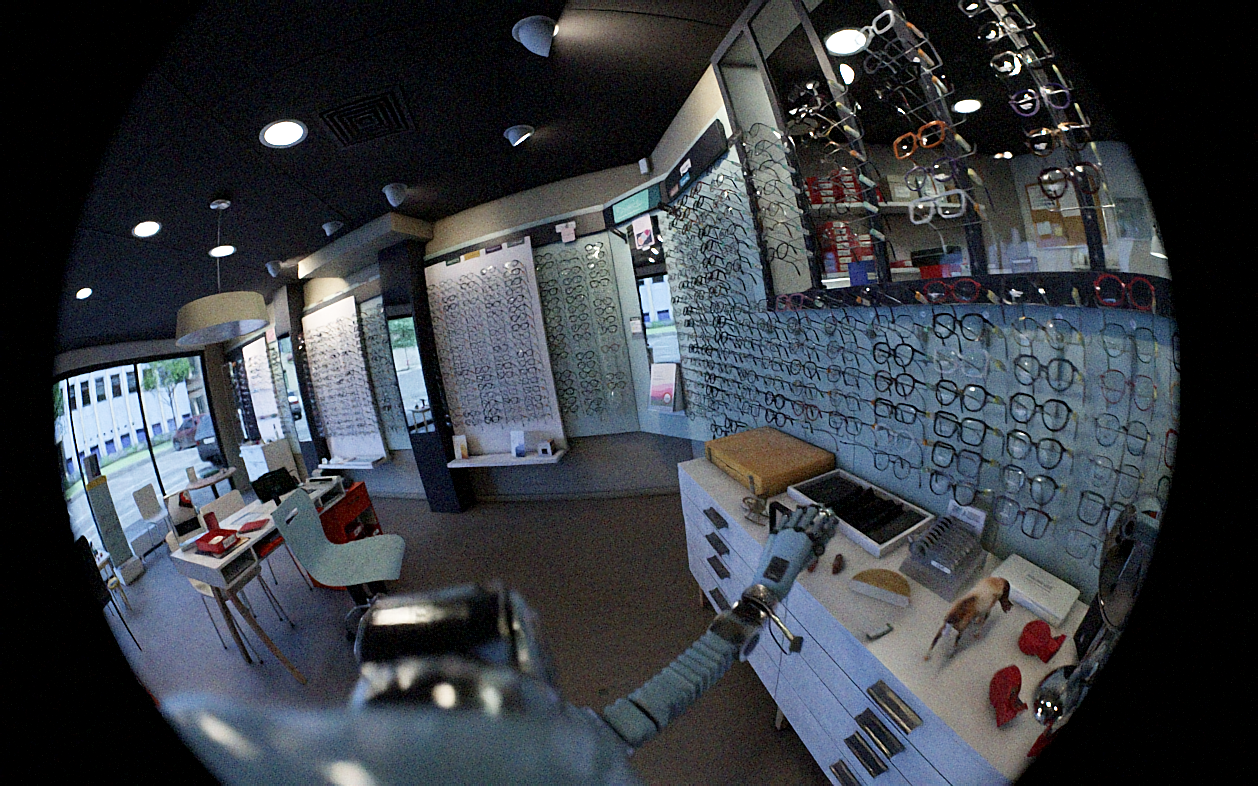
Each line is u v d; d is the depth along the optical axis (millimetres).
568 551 2322
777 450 1283
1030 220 1803
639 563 2086
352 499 2014
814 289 1082
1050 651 202
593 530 2554
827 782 586
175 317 2258
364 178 1755
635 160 2488
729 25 1040
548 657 159
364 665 121
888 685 397
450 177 2147
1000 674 236
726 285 1728
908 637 448
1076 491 321
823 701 583
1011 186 1852
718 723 958
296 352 3239
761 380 1583
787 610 759
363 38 737
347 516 1917
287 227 1913
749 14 868
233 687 801
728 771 748
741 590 1035
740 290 1608
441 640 139
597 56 1227
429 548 2482
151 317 1844
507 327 2834
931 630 436
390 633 138
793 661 727
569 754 66
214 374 3709
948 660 356
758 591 521
